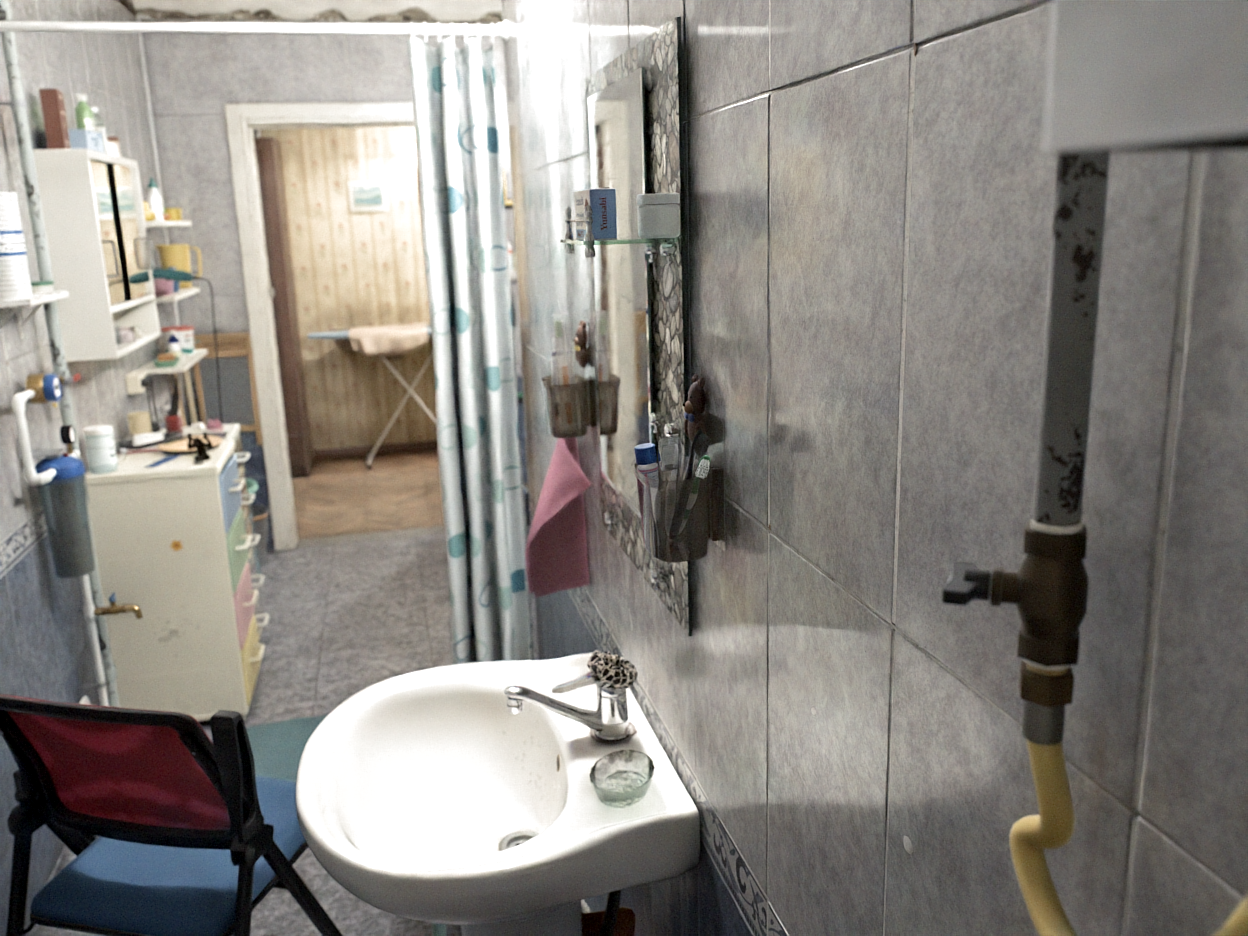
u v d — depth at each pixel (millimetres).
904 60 675
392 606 4347
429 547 5113
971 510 640
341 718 1613
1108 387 509
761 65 915
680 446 1231
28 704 1675
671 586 1328
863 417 776
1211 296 441
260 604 4416
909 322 696
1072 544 488
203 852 1912
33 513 2696
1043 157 544
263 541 4903
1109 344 506
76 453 2810
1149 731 501
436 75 2488
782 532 960
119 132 3997
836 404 821
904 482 721
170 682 3283
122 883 1838
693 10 1086
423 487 6266
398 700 1695
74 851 1966
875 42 709
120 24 2238
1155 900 507
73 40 3460
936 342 664
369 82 4780
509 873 1213
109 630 3206
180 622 3250
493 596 2796
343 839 1299
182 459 3275
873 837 820
